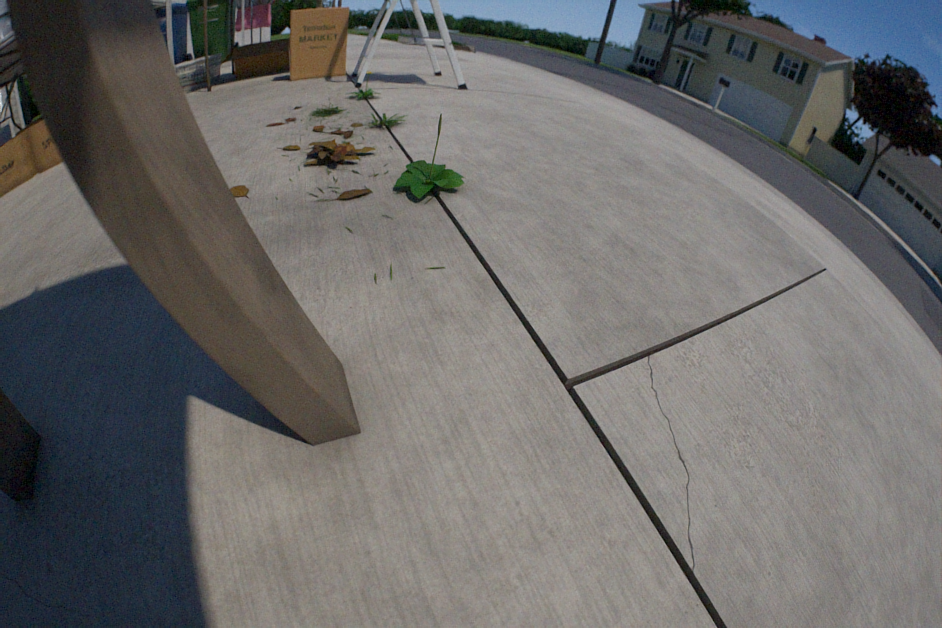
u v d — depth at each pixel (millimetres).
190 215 112
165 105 93
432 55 1564
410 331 370
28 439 129
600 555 237
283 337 191
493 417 316
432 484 263
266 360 177
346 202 535
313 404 224
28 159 492
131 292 321
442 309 400
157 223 96
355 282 407
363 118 895
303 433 243
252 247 184
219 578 164
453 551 227
